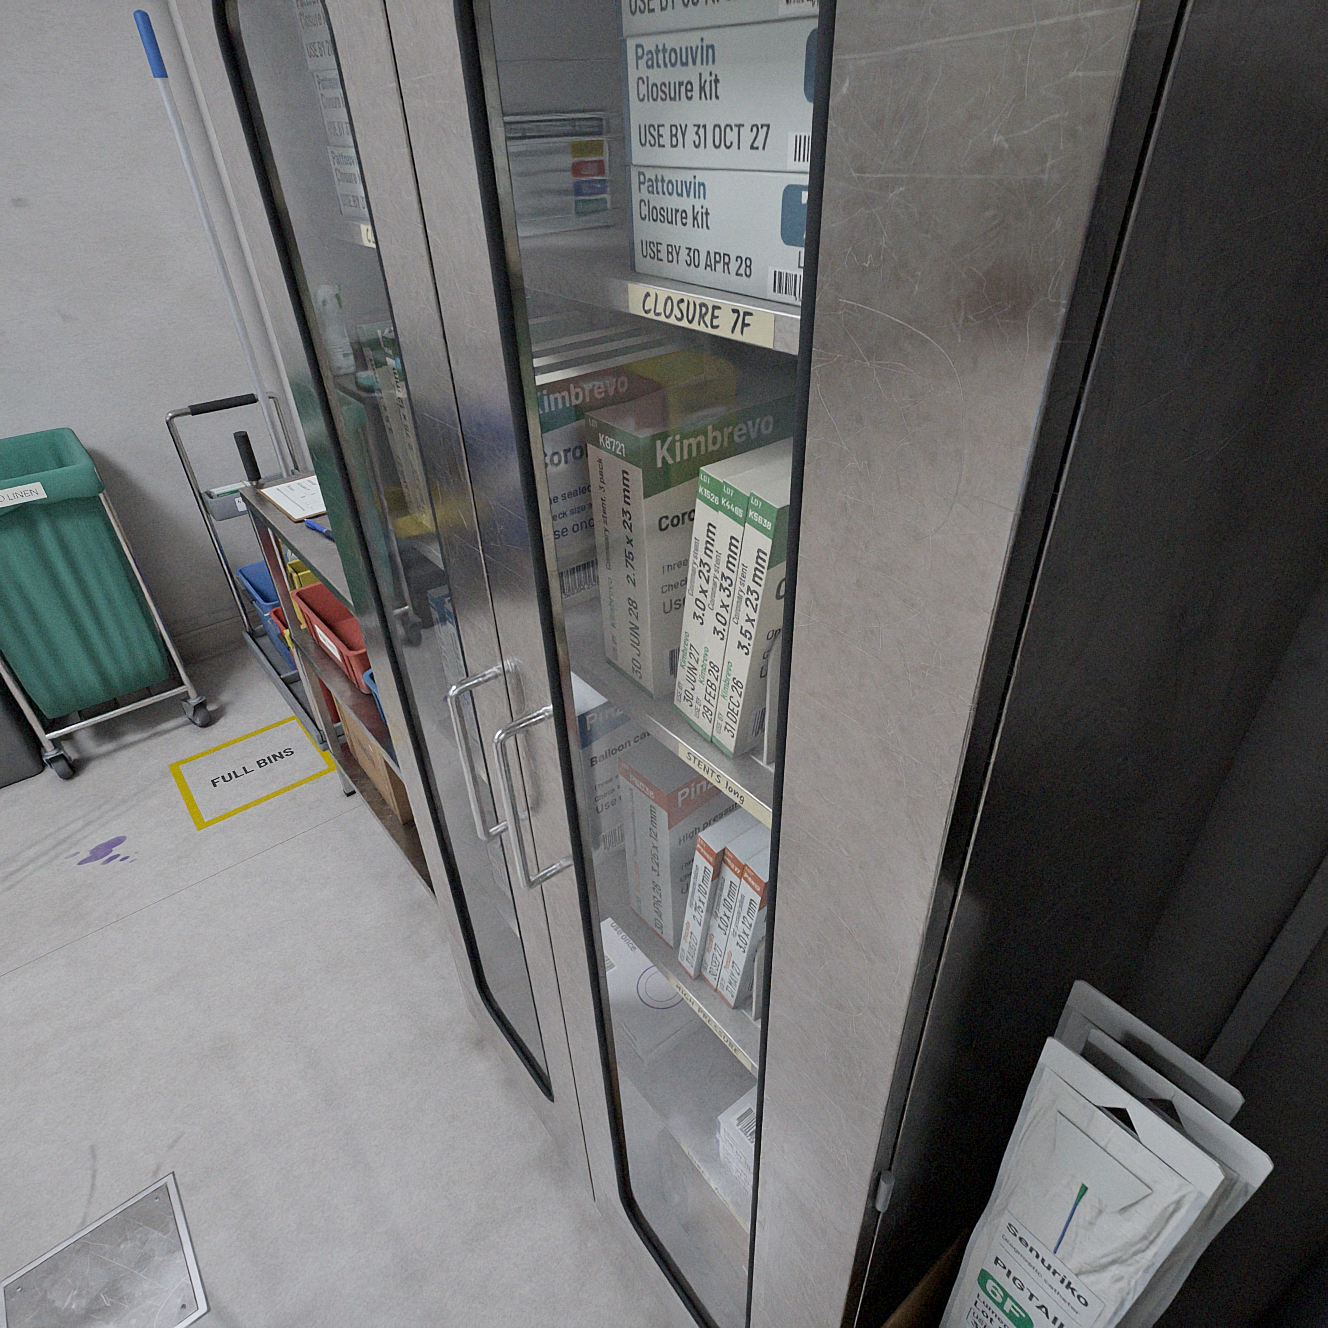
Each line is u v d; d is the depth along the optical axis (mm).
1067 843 510
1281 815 722
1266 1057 822
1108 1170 493
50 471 2115
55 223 2263
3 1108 1662
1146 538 372
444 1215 1469
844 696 401
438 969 1879
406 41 492
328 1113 1623
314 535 1642
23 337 2321
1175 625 455
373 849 2189
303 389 936
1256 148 280
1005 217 258
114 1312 1375
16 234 2226
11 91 2114
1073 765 450
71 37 2139
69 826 2304
